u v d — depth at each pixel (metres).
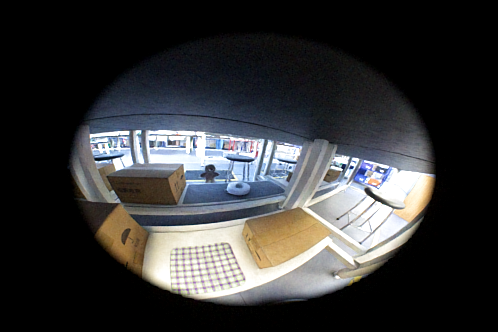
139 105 0.096
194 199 0.509
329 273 0.152
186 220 0.481
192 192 0.578
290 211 0.343
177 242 0.214
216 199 0.553
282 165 2.732
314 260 0.257
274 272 0.148
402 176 1.944
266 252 0.159
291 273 0.197
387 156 0.235
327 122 0.150
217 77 0.060
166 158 1.915
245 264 0.180
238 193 0.620
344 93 0.051
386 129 0.074
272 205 0.800
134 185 0.294
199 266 0.143
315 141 0.379
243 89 0.086
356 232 0.401
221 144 4.664
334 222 0.559
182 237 0.244
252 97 0.108
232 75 0.057
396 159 0.208
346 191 1.225
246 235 0.270
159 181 0.344
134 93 0.053
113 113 0.088
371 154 0.343
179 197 0.479
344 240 0.266
